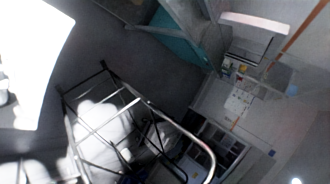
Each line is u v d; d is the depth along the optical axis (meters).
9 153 0.605
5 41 0.159
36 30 0.201
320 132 1.393
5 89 0.181
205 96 3.401
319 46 0.663
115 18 0.925
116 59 1.159
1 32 0.146
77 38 0.772
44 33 0.220
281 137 2.075
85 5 0.685
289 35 0.822
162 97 2.208
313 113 1.716
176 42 1.079
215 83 3.285
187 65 2.344
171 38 1.026
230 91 2.944
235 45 1.622
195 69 2.721
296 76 1.313
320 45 0.648
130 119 1.802
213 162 0.379
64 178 0.786
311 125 1.707
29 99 0.249
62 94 0.763
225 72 2.238
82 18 0.722
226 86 3.090
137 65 1.415
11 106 0.213
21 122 0.246
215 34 0.898
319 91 1.125
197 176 3.999
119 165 2.215
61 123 0.953
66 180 0.798
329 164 0.955
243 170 2.387
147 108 2.012
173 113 2.968
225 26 0.995
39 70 0.247
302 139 1.777
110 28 0.943
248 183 2.147
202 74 3.228
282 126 2.106
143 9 0.873
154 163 4.051
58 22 0.234
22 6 0.156
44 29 0.215
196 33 0.540
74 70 0.873
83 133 1.219
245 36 1.342
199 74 3.056
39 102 0.277
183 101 3.084
